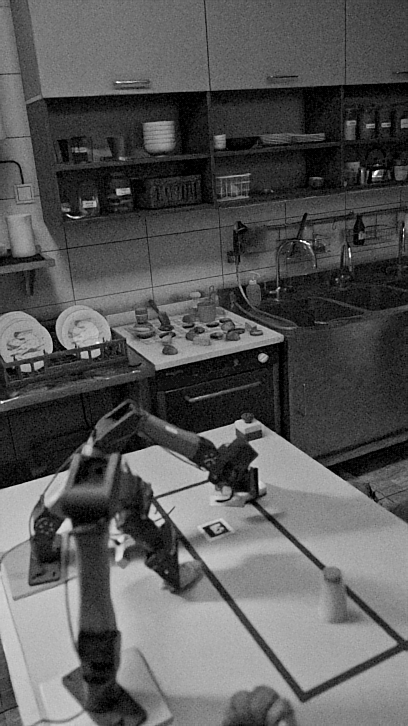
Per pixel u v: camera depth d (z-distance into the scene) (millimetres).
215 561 1526
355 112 3393
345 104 3352
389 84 3128
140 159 2650
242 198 2994
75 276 2975
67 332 2601
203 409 2728
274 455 2005
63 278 2953
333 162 3132
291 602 1375
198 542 1603
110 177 2915
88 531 1089
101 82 2475
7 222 2657
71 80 2425
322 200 3459
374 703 1120
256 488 1750
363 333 2935
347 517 1659
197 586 1446
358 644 1250
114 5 2419
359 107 3112
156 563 1374
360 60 2951
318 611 1334
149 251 3102
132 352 2693
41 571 1493
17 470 2822
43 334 2560
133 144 2920
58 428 3146
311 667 1205
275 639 1278
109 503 1082
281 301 3363
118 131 2874
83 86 2450
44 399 2338
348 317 2932
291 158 3299
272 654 1241
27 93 2604
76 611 1396
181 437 1534
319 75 2879
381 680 1165
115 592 1446
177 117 2976
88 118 2802
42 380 2444
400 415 3233
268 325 2961
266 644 1267
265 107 3157
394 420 3224
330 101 3057
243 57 2699
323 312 3368
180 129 2998
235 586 1436
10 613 1410
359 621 1308
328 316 3333
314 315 3310
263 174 3253
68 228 2900
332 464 3077
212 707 1136
